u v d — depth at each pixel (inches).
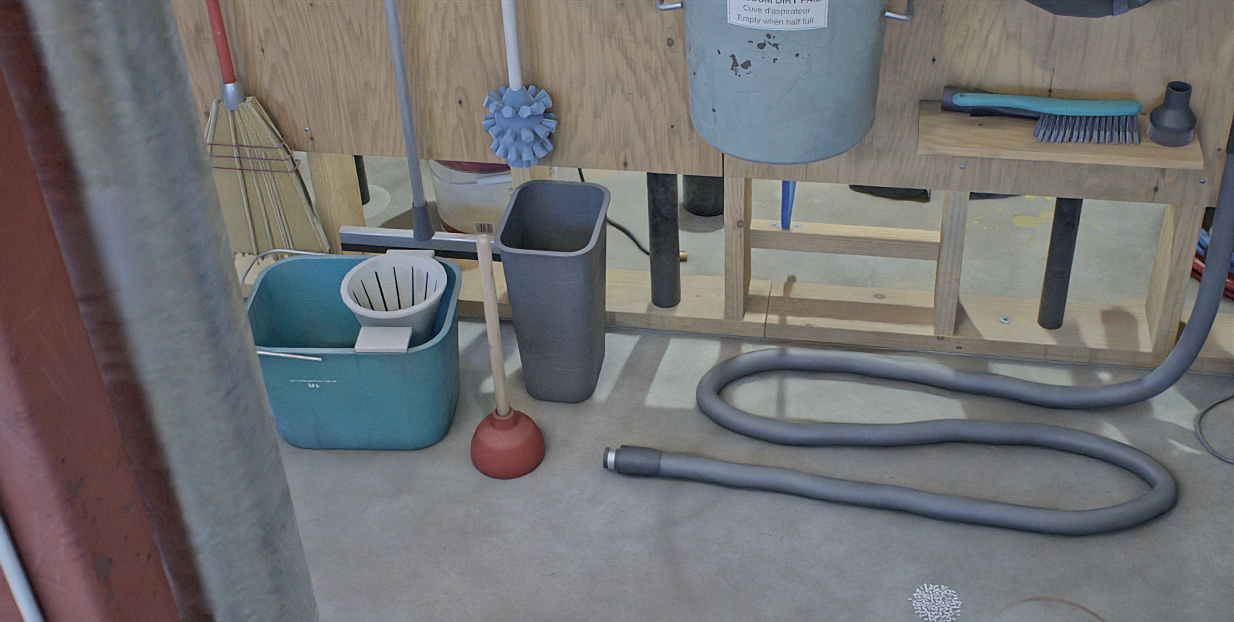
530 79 105.30
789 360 112.34
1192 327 102.93
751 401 110.67
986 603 94.57
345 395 104.33
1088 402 107.44
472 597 96.65
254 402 39.08
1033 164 102.46
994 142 96.30
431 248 112.62
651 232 113.69
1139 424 107.08
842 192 132.29
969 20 96.96
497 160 109.92
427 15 103.65
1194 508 100.36
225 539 39.87
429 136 109.68
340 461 107.31
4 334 29.31
